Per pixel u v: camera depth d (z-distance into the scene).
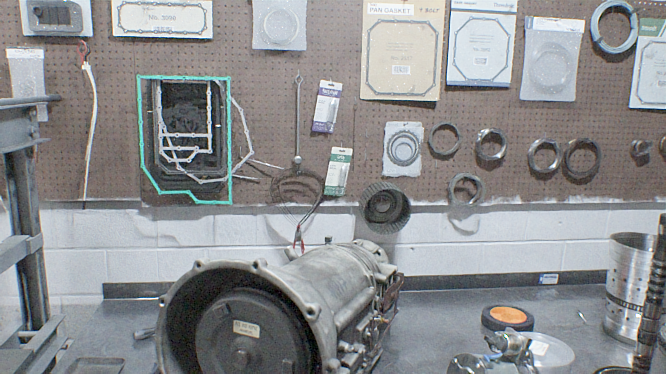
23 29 1.758
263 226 2.075
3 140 1.466
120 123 1.886
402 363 1.635
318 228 2.107
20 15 1.761
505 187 2.143
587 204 2.246
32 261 1.750
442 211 2.167
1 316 2.015
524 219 2.222
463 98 2.036
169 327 1.231
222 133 1.899
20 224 1.718
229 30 1.866
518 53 2.025
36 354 1.664
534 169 2.124
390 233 2.010
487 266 2.248
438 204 2.120
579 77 2.081
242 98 1.925
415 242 2.178
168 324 1.226
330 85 1.957
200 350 1.216
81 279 2.025
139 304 2.012
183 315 1.260
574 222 2.257
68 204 1.955
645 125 2.167
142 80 1.864
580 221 2.260
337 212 2.102
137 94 1.872
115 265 2.031
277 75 1.923
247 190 2.035
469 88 2.030
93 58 1.825
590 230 2.277
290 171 2.041
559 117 2.107
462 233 2.196
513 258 2.256
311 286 1.232
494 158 2.064
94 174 1.914
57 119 1.854
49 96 1.738
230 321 1.179
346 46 1.933
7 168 1.633
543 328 1.891
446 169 2.092
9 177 1.646
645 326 1.287
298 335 1.124
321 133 1.993
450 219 2.175
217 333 1.197
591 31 2.017
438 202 2.118
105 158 1.906
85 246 1.999
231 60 1.890
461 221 2.184
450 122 2.030
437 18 1.922
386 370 1.593
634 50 2.087
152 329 1.760
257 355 1.155
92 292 2.043
